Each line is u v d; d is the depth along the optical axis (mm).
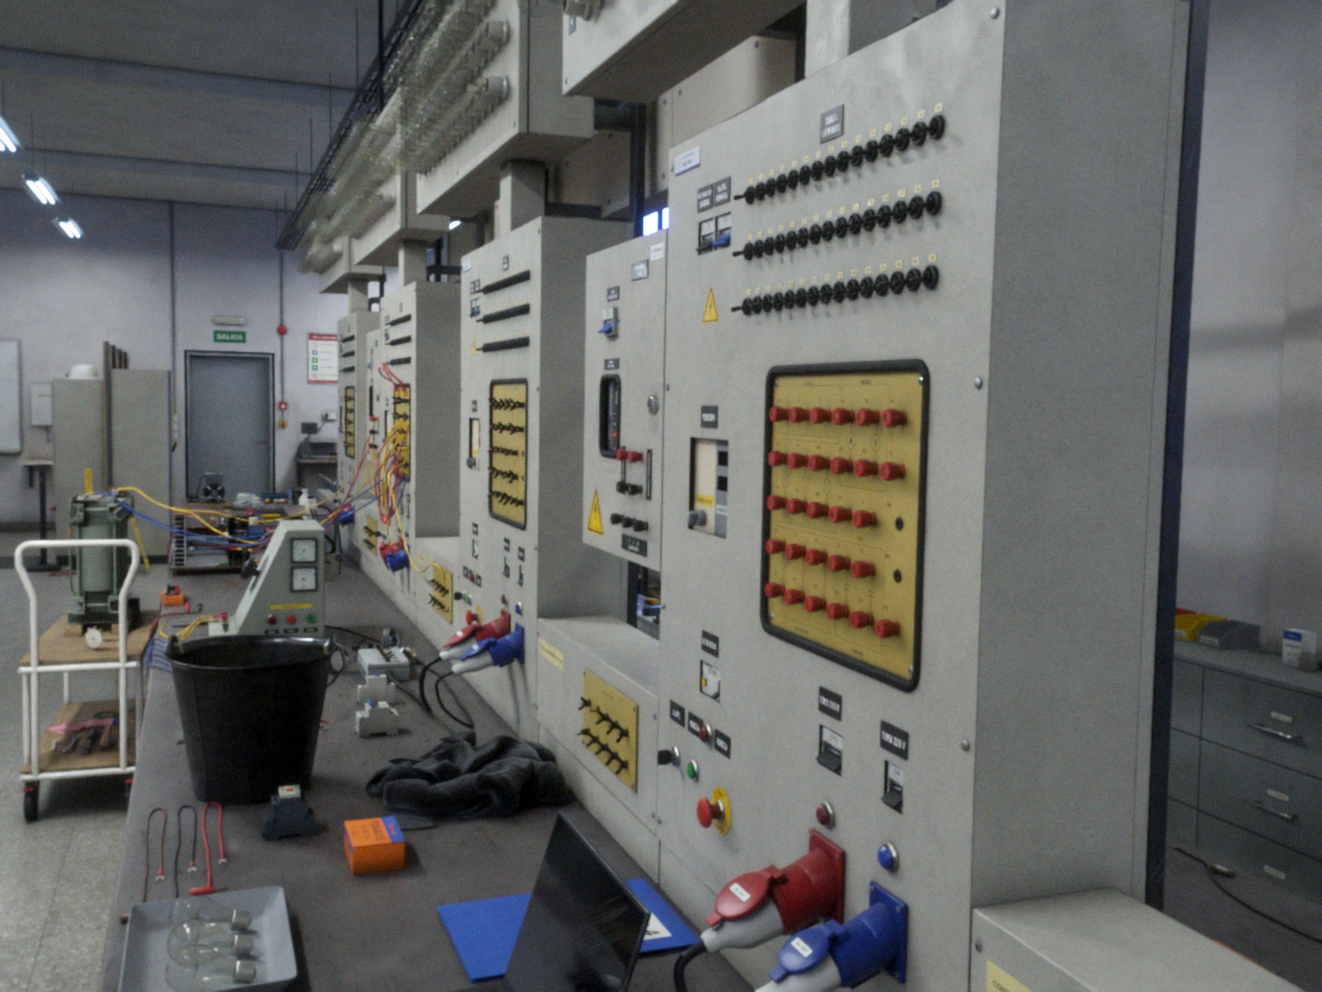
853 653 1308
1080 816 1147
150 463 11304
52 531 13847
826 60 1355
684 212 1740
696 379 1703
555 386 2499
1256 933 1770
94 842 4349
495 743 2334
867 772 1276
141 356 14114
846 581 1320
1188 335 1150
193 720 2206
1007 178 1066
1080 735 1140
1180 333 1147
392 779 2274
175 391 14269
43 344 13752
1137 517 1145
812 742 1389
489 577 2931
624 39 1826
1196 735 3960
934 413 1154
